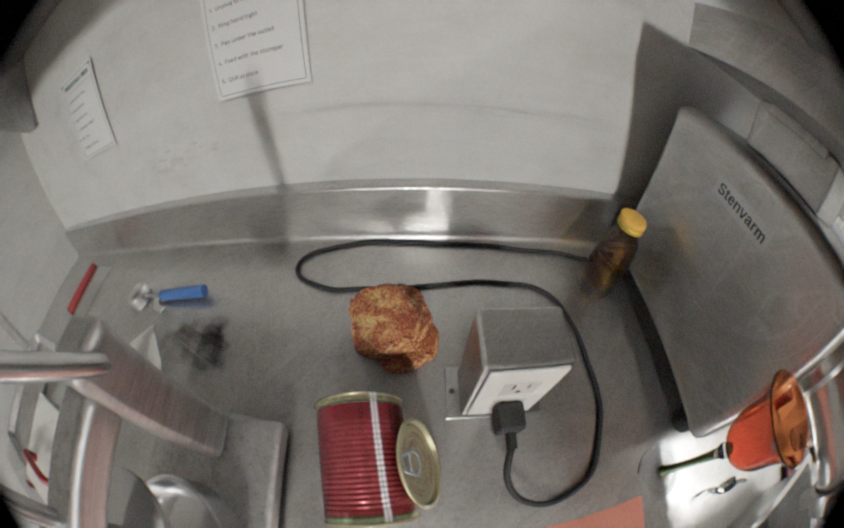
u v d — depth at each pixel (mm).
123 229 440
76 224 433
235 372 330
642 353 348
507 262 462
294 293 418
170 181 404
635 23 218
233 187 433
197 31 223
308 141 385
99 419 94
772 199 128
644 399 302
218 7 203
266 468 230
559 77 306
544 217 455
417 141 392
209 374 324
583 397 315
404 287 383
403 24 266
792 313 107
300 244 486
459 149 401
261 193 420
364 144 394
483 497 247
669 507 196
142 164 363
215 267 451
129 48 195
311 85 321
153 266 454
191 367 327
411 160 416
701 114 211
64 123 224
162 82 264
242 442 244
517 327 229
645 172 399
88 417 85
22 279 252
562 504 232
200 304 398
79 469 60
